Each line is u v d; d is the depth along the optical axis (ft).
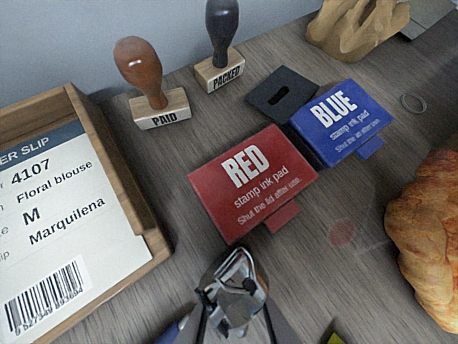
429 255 0.330
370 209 0.470
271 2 0.654
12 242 0.350
